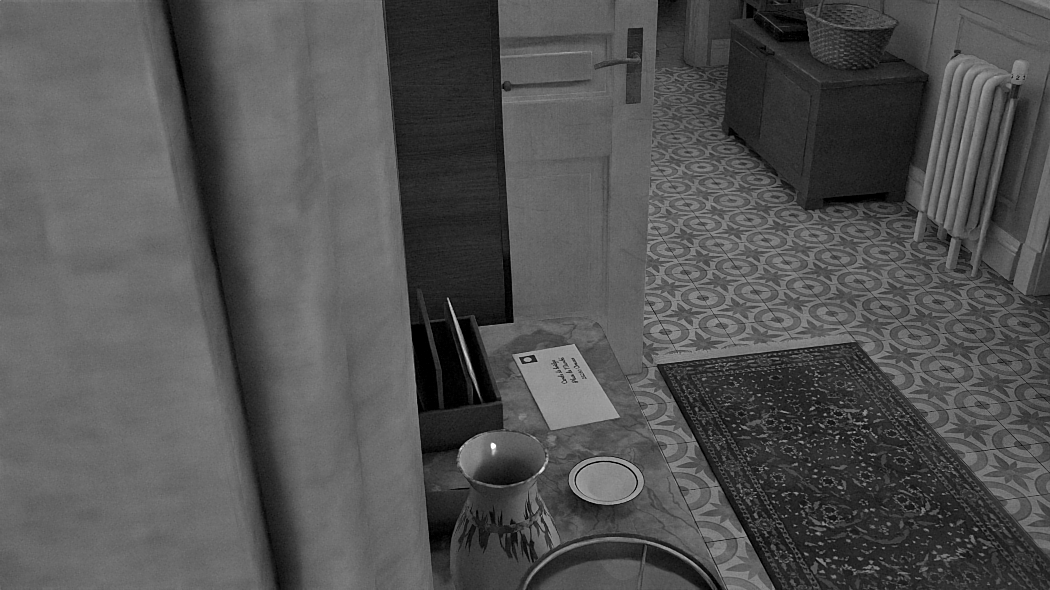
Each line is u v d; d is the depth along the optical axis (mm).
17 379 110
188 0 104
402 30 1756
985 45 3686
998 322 3404
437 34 1770
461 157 1871
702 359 3217
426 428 1418
